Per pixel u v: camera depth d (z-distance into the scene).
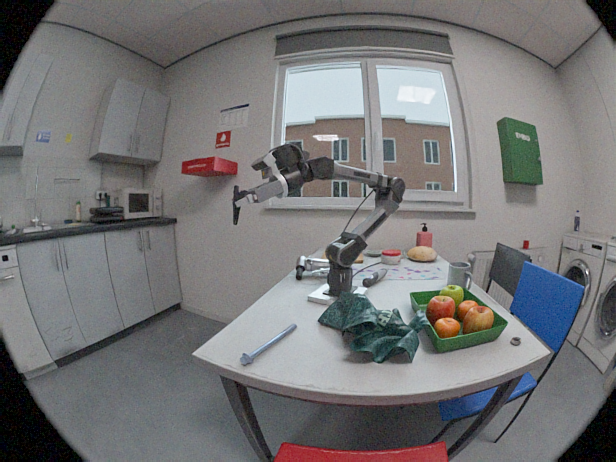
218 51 1.628
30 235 0.282
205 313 1.752
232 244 1.652
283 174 0.562
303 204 1.585
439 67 1.290
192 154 1.704
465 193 1.351
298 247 1.545
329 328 0.489
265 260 1.601
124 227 1.172
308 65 1.530
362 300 0.428
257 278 1.624
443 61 1.285
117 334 0.974
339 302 0.521
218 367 0.312
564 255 0.965
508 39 0.973
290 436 0.625
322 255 1.188
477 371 0.249
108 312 0.918
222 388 0.908
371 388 0.276
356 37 1.357
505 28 0.847
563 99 0.907
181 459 0.274
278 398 0.906
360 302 0.427
